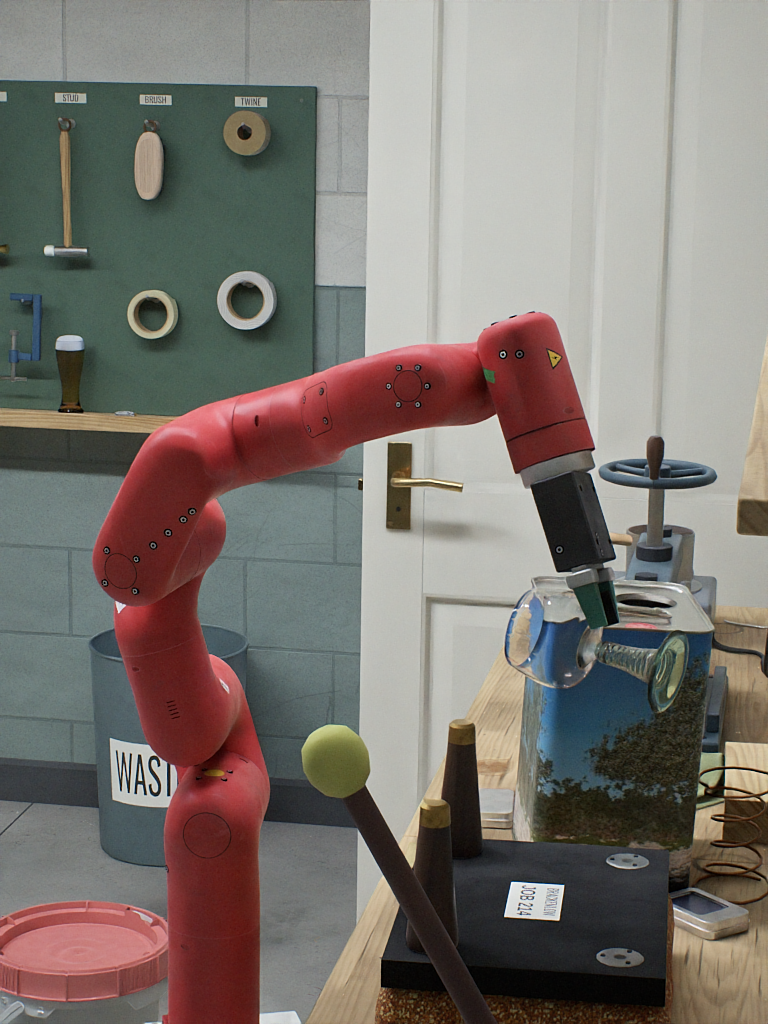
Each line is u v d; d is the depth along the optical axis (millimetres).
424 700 3991
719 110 3712
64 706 5315
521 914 2120
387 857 1532
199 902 2343
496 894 2169
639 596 2553
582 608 2025
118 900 4769
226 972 2360
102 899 4773
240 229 4999
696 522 3847
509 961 2012
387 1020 2020
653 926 2097
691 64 3709
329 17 4892
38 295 5060
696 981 2239
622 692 2394
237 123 4897
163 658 2300
